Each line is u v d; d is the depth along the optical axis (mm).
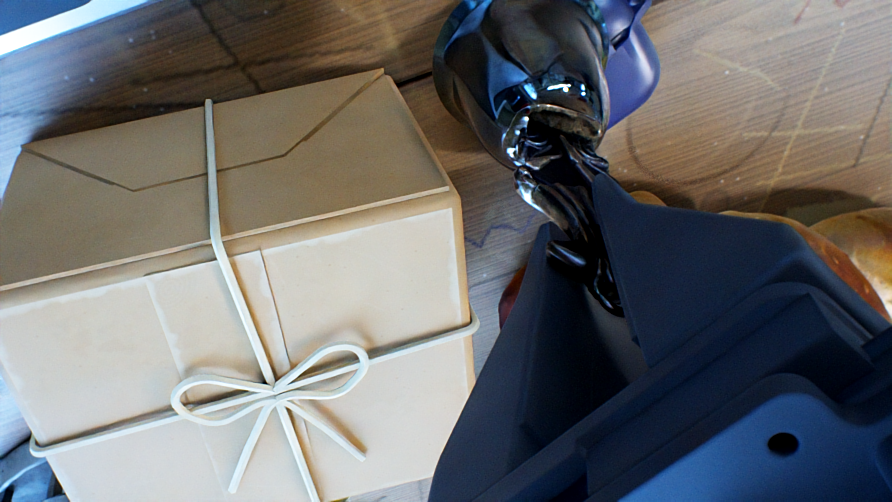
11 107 259
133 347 213
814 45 297
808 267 81
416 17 266
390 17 264
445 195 206
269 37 261
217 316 212
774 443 72
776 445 71
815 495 70
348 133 239
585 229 153
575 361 127
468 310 228
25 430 336
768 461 70
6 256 212
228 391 227
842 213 347
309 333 221
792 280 82
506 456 101
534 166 168
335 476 256
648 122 304
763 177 328
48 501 310
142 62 258
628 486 76
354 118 247
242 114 257
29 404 218
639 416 86
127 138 255
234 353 220
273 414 235
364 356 223
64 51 252
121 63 258
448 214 207
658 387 85
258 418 231
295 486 254
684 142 312
